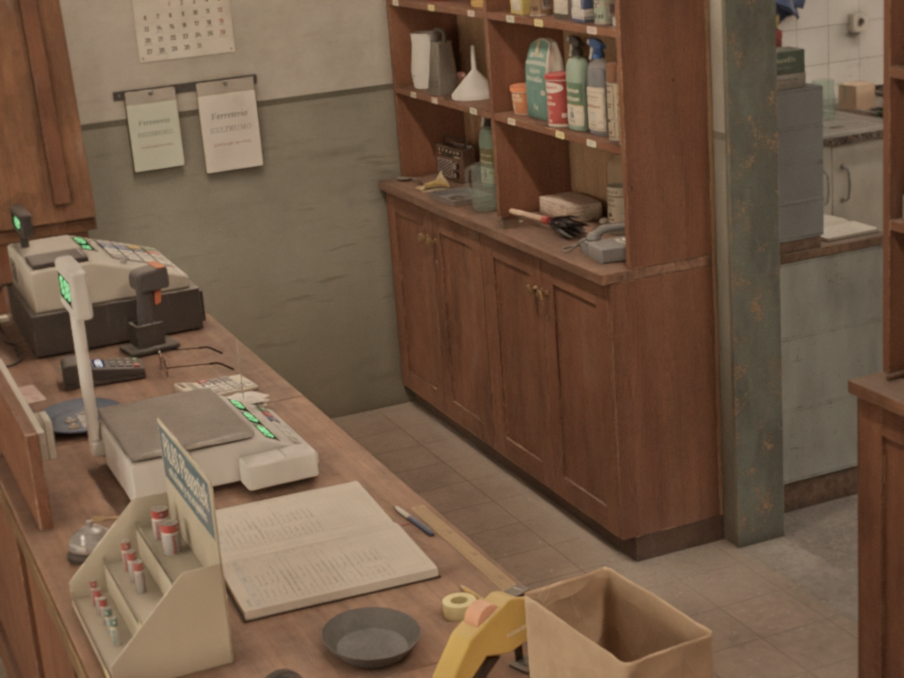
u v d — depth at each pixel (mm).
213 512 2156
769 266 4398
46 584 2517
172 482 2386
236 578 2444
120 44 5298
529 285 4715
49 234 5184
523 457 5060
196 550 2312
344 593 2381
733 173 4279
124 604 2308
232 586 2418
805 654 3976
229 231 5602
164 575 2276
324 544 2541
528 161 5042
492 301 5060
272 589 2397
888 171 3224
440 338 5546
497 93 4944
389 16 5619
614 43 4696
